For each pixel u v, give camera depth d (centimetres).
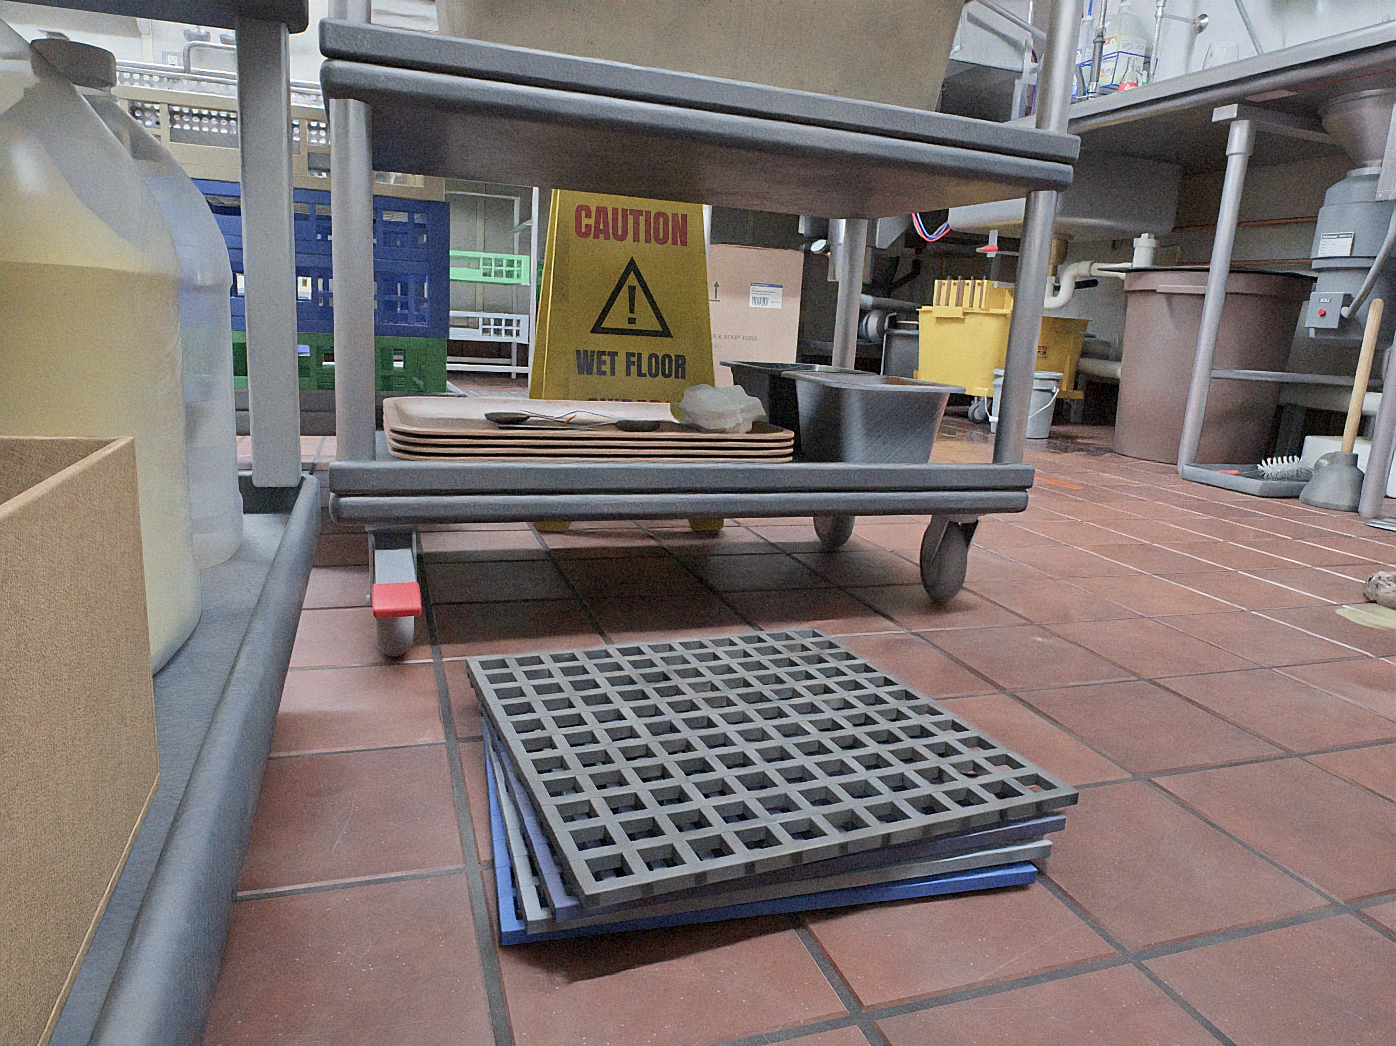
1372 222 196.2
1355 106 194.5
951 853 51.0
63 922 21.4
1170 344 239.8
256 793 32.3
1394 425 177.2
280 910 46.8
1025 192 93.2
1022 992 44.2
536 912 43.9
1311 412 272.5
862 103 81.9
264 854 51.4
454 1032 39.6
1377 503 180.8
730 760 55.9
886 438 96.7
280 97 62.4
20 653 19.3
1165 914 51.0
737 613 99.3
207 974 22.7
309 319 120.3
